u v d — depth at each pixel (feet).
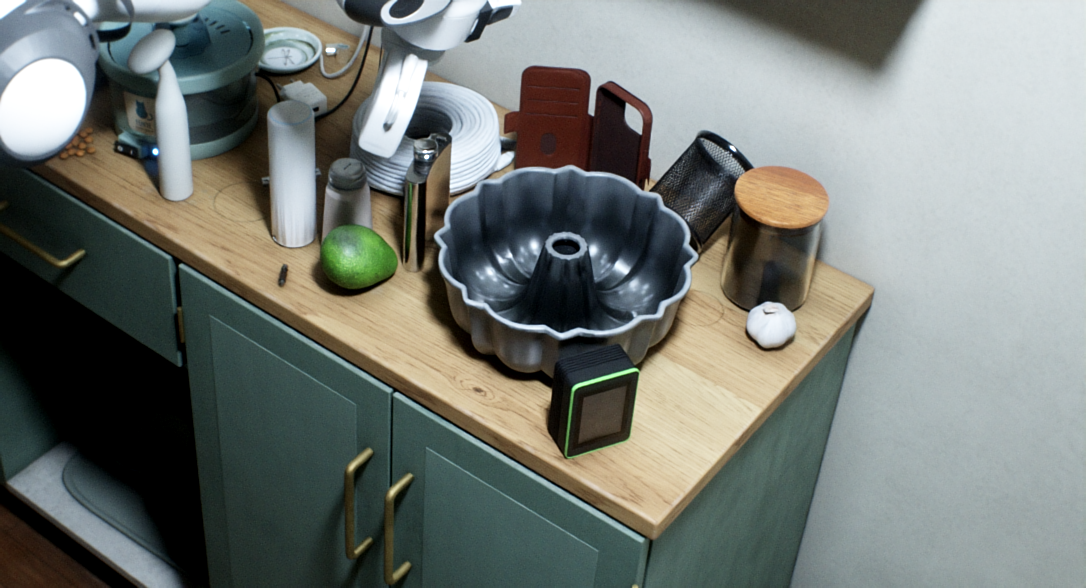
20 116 3.456
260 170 6.180
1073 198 5.226
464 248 5.700
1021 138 5.236
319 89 6.609
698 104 5.998
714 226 6.105
